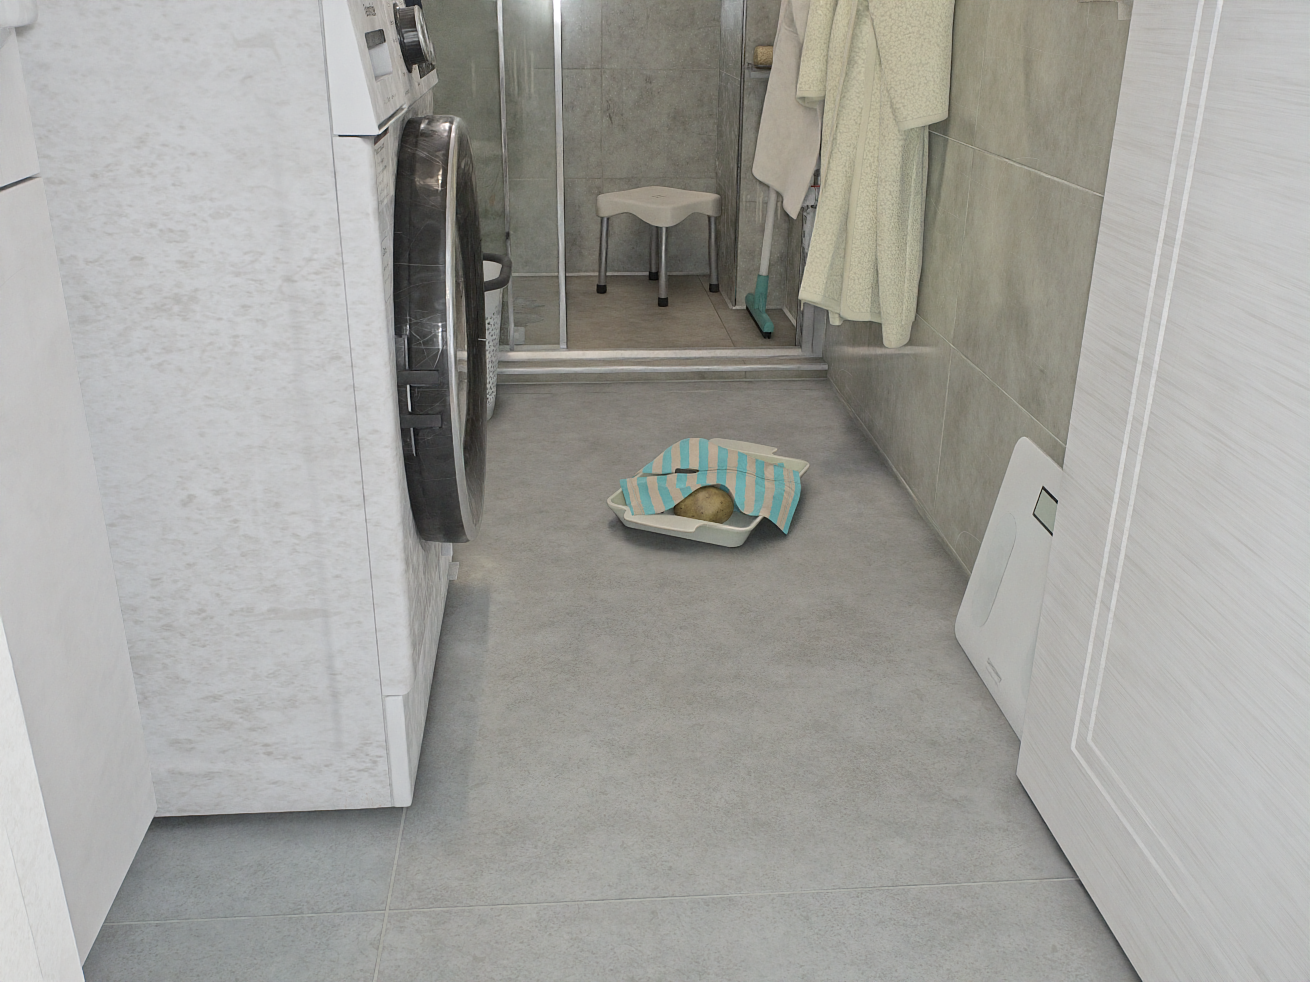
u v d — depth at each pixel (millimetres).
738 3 3071
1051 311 1521
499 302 2446
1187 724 995
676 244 3642
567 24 3378
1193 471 975
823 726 1477
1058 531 1237
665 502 1969
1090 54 1394
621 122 3492
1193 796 988
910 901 1194
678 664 1610
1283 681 862
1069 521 1211
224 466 1133
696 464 2100
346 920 1163
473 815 1312
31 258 923
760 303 3094
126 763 1100
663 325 3116
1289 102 838
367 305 1081
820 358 2825
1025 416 1613
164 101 1005
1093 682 1166
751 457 2116
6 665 390
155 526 1150
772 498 2012
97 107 1002
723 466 2082
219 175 1031
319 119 1016
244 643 1206
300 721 1246
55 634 952
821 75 1981
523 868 1234
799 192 2402
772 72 2438
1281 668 864
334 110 1015
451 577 1750
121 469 1126
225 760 1257
